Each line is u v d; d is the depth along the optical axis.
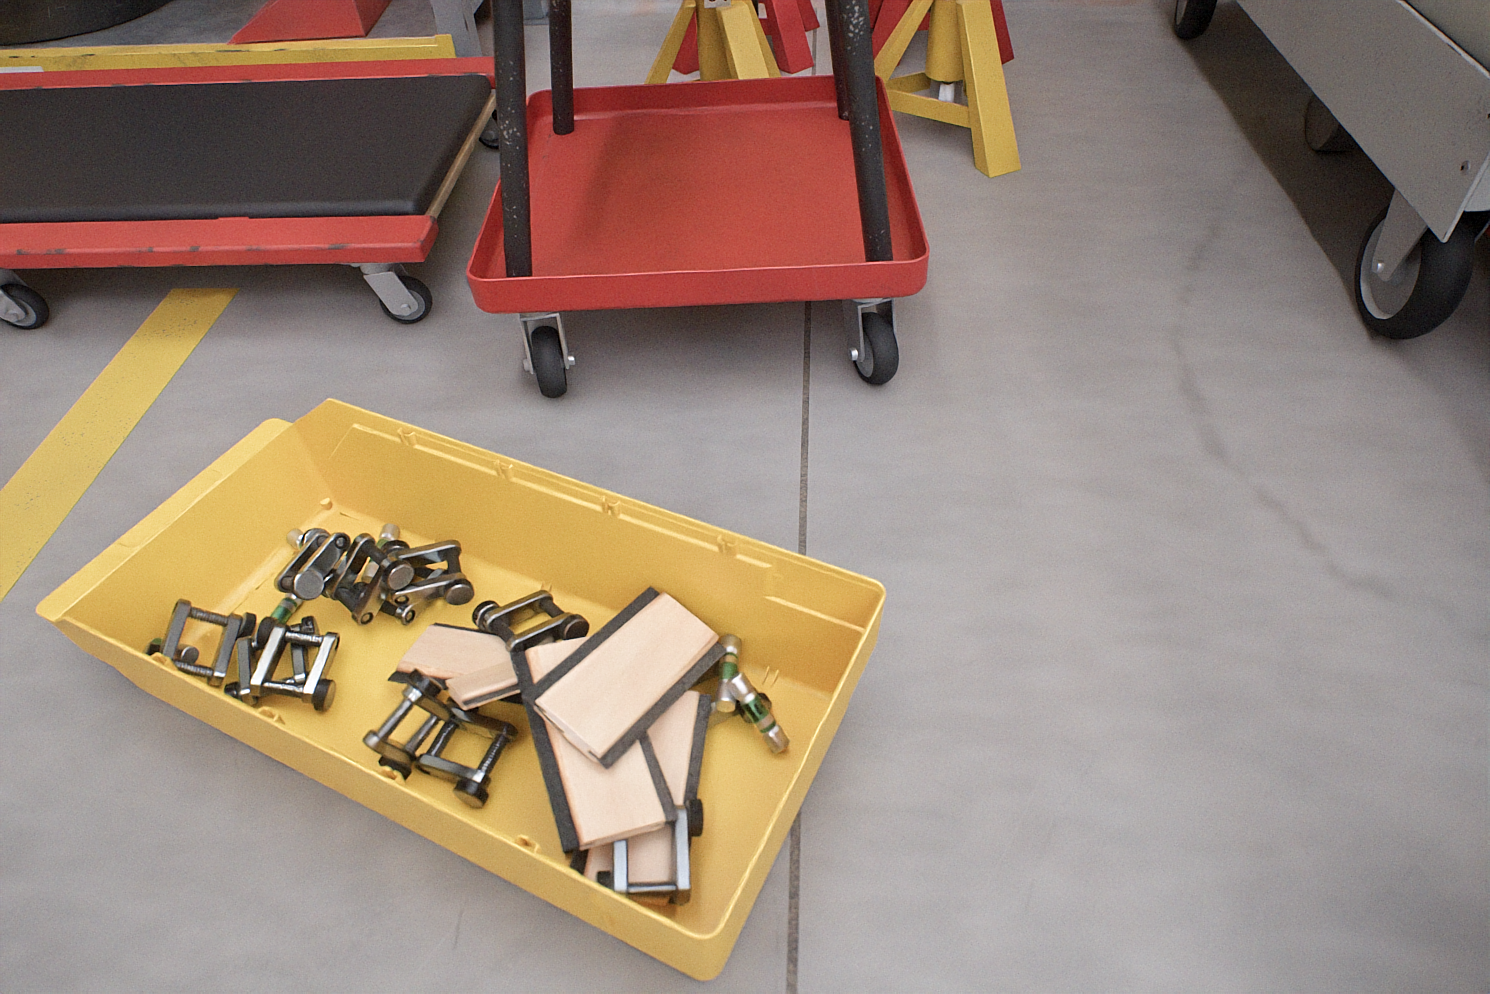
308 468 0.758
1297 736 0.596
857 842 0.563
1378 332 0.861
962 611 0.677
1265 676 0.627
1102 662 0.641
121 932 0.548
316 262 0.888
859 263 0.755
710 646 0.617
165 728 0.643
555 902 0.532
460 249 1.061
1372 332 0.875
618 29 1.509
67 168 1.003
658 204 0.901
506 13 0.663
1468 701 0.607
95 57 1.271
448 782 0.601
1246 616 0.661
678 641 0.608
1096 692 0.625
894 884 0.544
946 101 1.162
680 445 0.815
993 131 1.102
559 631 0.656
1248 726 0.603
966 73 1.093
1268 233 0.999
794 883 0.547
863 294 0.774
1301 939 0.513
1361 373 0.835
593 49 1.456
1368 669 0.627
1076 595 0.682
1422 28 0.750
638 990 0.512
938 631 0.666
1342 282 0.932
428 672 0.635
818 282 0.766
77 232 0.917
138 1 1.344
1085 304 0.928
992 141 1.104
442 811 0.472
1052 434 0.801
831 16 0.926
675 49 1.139
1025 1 1.502
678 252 0.839
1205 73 1.282
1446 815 0.556
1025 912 0.530
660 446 0.815
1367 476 0.748
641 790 0.537
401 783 0.489
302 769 0.595
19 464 0.842
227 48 1.258
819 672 0.621
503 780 0.600
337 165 0.975
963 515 0.741
